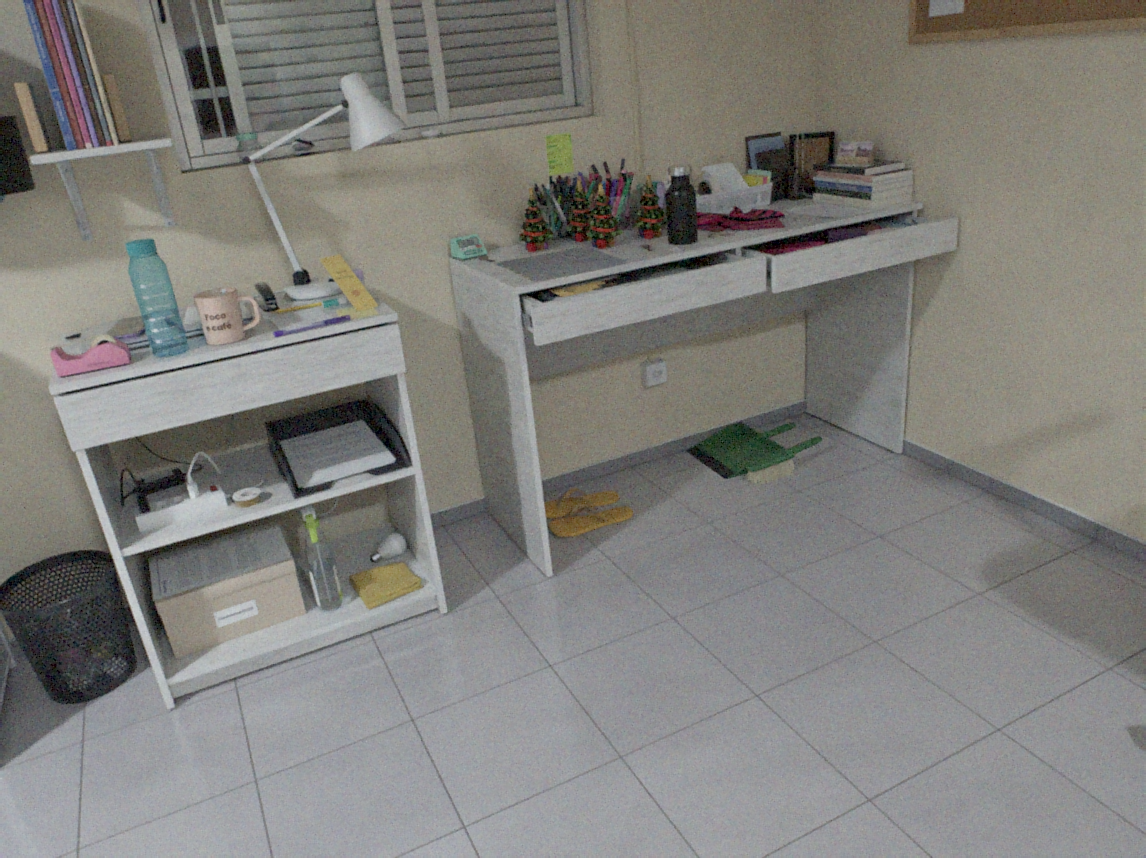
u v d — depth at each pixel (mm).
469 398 2431
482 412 2345
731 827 1459
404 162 2145
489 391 2241
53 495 2033
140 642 2119
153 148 1702
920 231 2200
